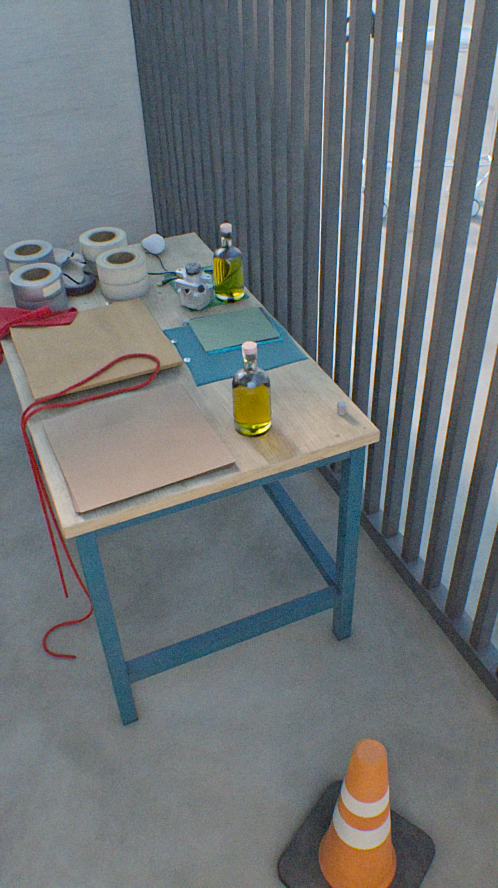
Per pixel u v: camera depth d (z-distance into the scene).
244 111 2.378
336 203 2.049
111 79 3.359
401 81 1.580
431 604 2.092
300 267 2.387
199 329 1.991
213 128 2.697
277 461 1.577
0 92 3.213
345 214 1.958
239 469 1.561
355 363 2.141
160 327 2.025
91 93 3.359
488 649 1.951
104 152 3.527
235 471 1.556
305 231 2.207
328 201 2.036
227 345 1.924
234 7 2.285
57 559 2.020
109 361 1.846
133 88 3.417
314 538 2.141
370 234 1.883
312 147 2.047
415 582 2.147
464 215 1.545
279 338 1.949
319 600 1.968
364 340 2.077
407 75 1.558
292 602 1.966
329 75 1.842
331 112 1.893
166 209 3.526
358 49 1.713
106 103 3.408
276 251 2.448
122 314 2.026
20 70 3.196
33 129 3.348
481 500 1.766
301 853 1.651
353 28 1.690
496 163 1.382
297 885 1.601
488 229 1.453
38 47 3.174
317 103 1.981
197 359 1.893
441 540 1.995
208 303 2.099
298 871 1.623
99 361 1.847
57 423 1.689
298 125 2.113
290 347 1.922
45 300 2.056
